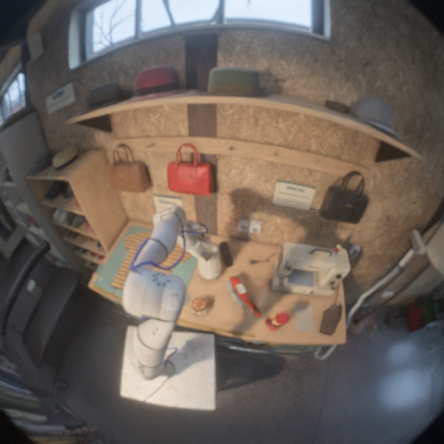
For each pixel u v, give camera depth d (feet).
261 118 2.399
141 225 4.511
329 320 2.713
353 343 4.538
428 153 1.665
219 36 1.606
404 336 4.039
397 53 0.871
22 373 2.115
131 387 1.903
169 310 0.926
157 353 1.166
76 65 1.976
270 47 1.613
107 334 4.816
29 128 2.522
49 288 4.189
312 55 1.535
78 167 2.715
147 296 0.900
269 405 3.453
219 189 3.445
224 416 3.241
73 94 2.317
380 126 1.320
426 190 2.109
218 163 3.078
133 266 0.976
